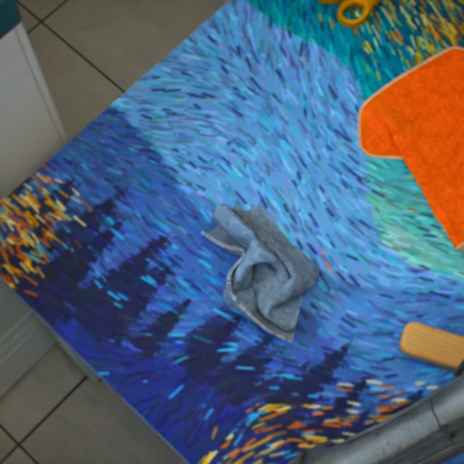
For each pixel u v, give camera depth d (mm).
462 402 698
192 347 942
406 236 989
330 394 923
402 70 1068
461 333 948
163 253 981
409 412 733
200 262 977
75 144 1030
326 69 1068
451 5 1103
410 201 1005
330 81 1062
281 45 1081
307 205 1002
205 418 914
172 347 941
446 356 903
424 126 1036
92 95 1865
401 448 727
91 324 951
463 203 1000
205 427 911
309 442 905
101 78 1881
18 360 1540
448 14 1098
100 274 971
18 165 1081
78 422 1614
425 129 1034
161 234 989
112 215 997
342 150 1028
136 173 1017
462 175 1013
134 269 974
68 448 1596
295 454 901
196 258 979
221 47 1080
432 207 996
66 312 955
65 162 1022
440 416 709
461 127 1037
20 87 969
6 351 1467
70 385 1638
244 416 915
